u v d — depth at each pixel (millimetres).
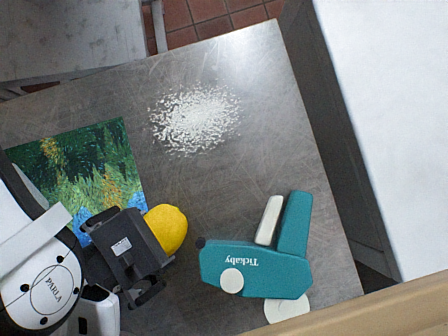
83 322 388
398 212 655
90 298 385
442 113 661
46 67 829
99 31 831
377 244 721
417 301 217
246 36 638
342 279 624
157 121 633
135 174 628
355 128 663
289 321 231
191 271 625
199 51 637
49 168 629
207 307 623
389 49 665
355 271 624
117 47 830
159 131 633
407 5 667
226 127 633
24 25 832
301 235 588
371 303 221
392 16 667
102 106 634
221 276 559
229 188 629
